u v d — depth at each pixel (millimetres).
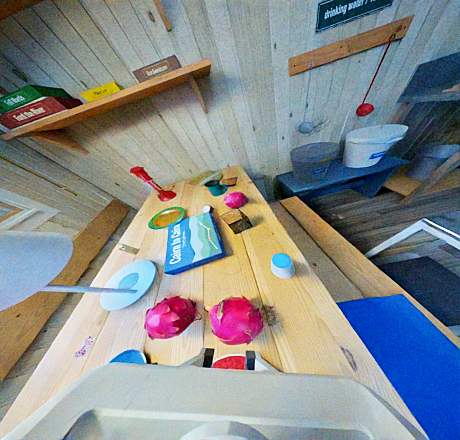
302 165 925
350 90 812
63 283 670
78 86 628
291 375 98
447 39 699
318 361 226
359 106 878
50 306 605
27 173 730
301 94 794
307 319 268
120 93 546
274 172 1230
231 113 810
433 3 599
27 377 503
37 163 786
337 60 697
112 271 505
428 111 1001
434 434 282
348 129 1010
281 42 619
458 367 330
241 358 239
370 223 1109
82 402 70
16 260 211
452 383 319
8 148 704
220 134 896
